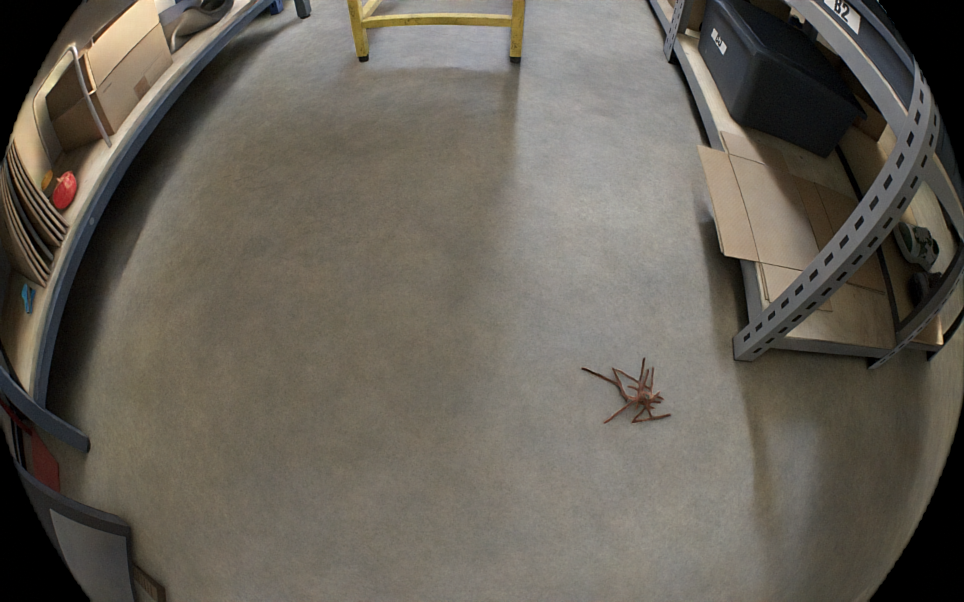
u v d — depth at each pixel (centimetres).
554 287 67.4
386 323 64.5
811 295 41.5
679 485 52.8
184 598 40.0
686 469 53.8
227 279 68.0
